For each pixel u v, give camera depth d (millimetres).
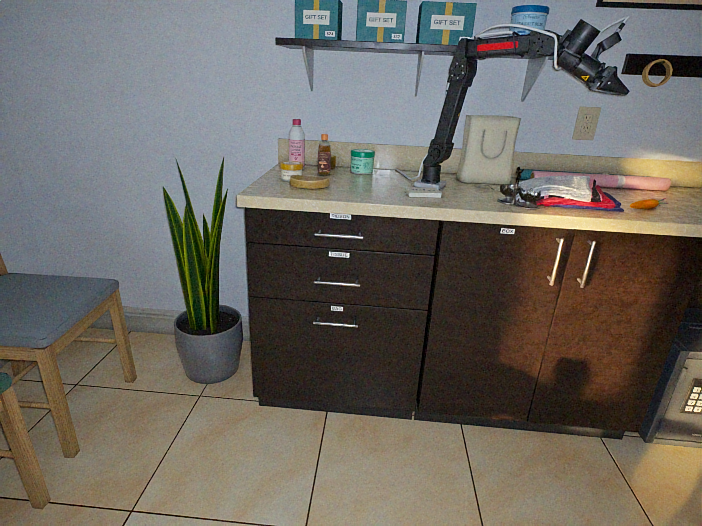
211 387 1907
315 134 1846
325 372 1641
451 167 1834
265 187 1474
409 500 1439
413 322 1530
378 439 1675
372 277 1479
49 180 2022
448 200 1421
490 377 1589
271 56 1746
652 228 1301
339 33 1581
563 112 1736
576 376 1558
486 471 1560
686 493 1514
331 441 1655
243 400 1841
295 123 1705
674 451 1688
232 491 1441
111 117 1890
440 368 1592
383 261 1454
